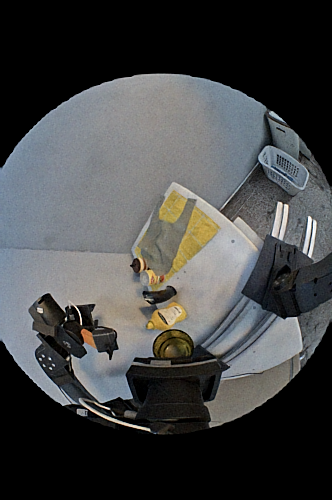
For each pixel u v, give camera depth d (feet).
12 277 0.563
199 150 1.388
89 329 0.681
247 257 0.901
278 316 0.487
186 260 1.457
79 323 0.522
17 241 0.777
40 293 0.947
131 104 0.379
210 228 1.214
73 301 1.315
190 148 1.319
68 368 0.237
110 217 1.845
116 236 2.277
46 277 1.182
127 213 1.970
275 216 0.582
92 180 1.161
